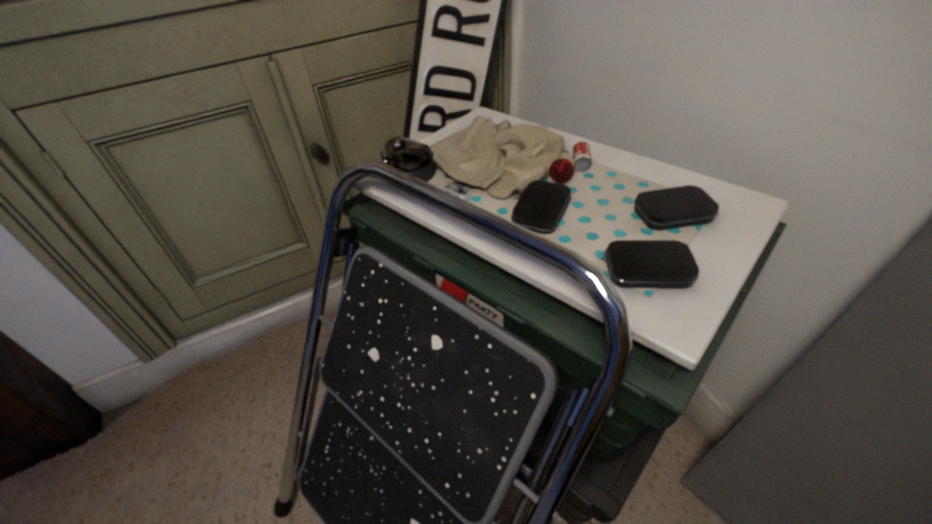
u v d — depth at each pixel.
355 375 0.668
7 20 0.646
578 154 0.648
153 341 1.073
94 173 0.822
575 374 0.511
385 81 0.996
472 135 0.736
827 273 0.633
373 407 0.646
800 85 0.575
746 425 0.699
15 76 0.692
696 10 0.659
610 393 0.423
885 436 0.519
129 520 0.933
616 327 0.408
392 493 0.672
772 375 0.782
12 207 0.770
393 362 0.620
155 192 0.905
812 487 0.616
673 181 0.625
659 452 0.961
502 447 0.519
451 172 0.653
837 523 0.604
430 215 0.605
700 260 0.507
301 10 0.823
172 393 1.123
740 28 0.614
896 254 0.551
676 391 0.431
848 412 0.548
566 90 0.985
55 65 0.707
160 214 0.937
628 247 0.500
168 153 0.873
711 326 0.439
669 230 0.548
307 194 1.058
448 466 0.567
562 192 0.587
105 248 0.912
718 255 0.511
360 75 0.948
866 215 0.563
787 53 0.574
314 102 0.935
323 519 0.774
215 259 1.061
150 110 0.805
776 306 0.724
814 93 0.564
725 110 0.677
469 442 0.546
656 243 0.502
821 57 0.543
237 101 0.864
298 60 0.872
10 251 0.825
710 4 0.638
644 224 0.559
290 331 1.217
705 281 0.483
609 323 0.412
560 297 0.493
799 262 0.663
